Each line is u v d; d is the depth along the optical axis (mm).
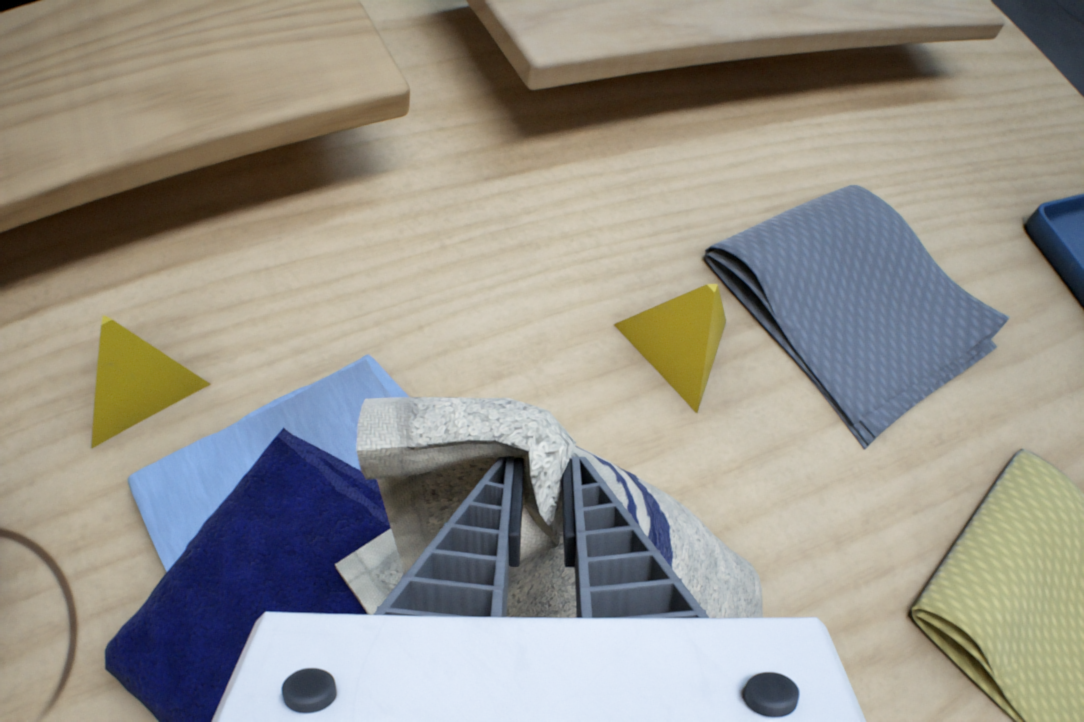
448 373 378
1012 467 404
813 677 96
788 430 397
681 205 446
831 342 418
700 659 99
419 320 387
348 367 364
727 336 413
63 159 310
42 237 372
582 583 140
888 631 363
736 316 420
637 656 99
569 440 177
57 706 290
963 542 378
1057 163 541
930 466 404
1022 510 382
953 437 414
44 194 307
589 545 156
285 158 415
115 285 368
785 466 388
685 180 455
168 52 344
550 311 401
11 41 335
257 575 306
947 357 427
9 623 299
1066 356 457
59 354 349
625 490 209
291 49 355
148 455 338
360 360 366
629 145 459
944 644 361
